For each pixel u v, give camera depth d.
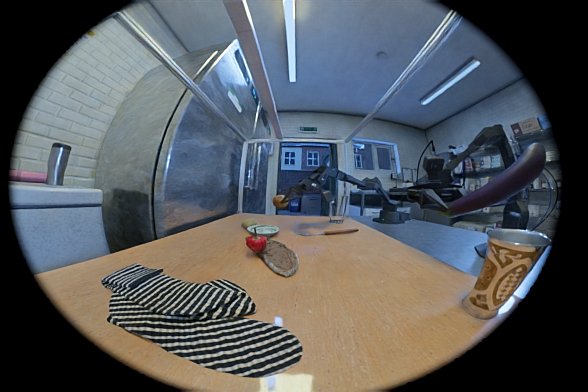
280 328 0.060
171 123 0.301
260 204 1.438
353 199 2.018
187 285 0.096
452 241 0.234
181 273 0.131
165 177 0.292
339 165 2.061
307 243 0.314
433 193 0.170
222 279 0.137
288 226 0.490
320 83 1.367
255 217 0.638
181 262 0.161
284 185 5.115
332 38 0.571
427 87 0.851
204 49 0.360
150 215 0.283
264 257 0.209
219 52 0.338
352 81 1.221
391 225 0.578
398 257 0.186
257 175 1.077
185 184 0.375
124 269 0.076
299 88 1.519
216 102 0.457
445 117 1.284
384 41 0.437
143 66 0.346
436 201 0.154
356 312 0.076
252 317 0.076
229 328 0.053
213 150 0.523
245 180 0.957
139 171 0.297
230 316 0.068
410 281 0.105
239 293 0.101
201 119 0.400
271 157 2.151
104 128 0.344
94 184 0.331
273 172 2.115
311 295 0.117
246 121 0.849
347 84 1.304
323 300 0.106
